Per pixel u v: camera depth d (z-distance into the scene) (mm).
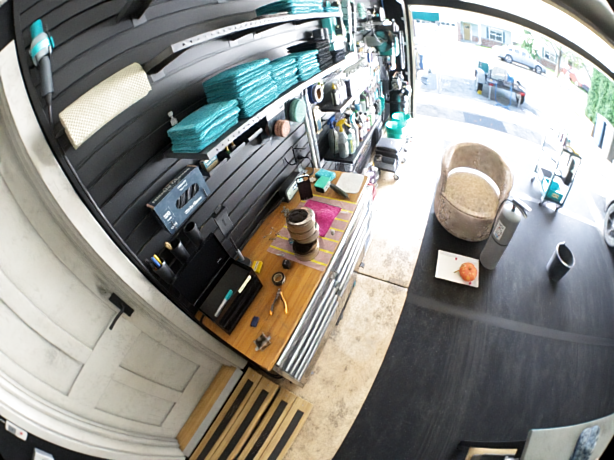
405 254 2056
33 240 416
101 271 682
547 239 1576
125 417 769
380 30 2131
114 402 723
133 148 631
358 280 2001
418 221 2279
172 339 1085
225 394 1347
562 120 3216
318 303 1168
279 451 1094
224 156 953
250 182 1209
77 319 600
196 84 777
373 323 1702
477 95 4567
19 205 341
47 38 187
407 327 1596
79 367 575
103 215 553
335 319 1597
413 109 3828
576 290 1054
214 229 1056
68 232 519
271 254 1165
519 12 1108
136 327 875
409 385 1293
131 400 827
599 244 1089
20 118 226
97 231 563
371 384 1382
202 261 917
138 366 892
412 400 1211
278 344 841
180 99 738
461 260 1824
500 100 4254
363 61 1884
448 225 1954
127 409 792
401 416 1156
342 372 1496
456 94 4691
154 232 789
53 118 340
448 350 1365
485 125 3391
